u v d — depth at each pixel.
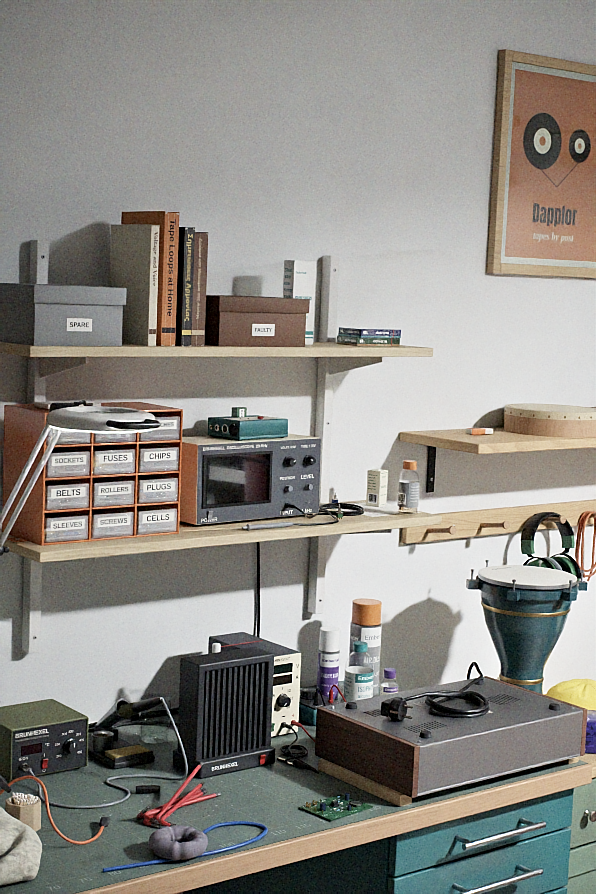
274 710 2.829
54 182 2.715
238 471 2.825
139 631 2.943
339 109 3.102
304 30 3.023
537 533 3.630
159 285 2.665
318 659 3.097
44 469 2.527
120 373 2.848
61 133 2.713
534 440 3.233
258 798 2.507
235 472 2.821
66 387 2.779
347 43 3.095
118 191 2.800
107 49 2.751
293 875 2.731
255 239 3.008
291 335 2.839
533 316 3.533
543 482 3.622
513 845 2.693
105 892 2.116
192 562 3.003
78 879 2.145
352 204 3.153
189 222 2.906
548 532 3.654
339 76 3.092
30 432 2.557
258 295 3.028
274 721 2.832
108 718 2.720
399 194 3.231
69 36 2.700
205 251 2.715
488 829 2.645
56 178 2.717
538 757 2.668
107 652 2.903
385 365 3.262
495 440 3.199
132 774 2.601
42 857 2.219
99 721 2.752
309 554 3.191
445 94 3.280
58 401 2.772
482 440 3.188
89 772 2.602
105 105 2.762
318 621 3.228
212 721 2.609
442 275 3.337
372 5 3.125
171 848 2.209
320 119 3.075
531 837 2.733
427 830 2.550
